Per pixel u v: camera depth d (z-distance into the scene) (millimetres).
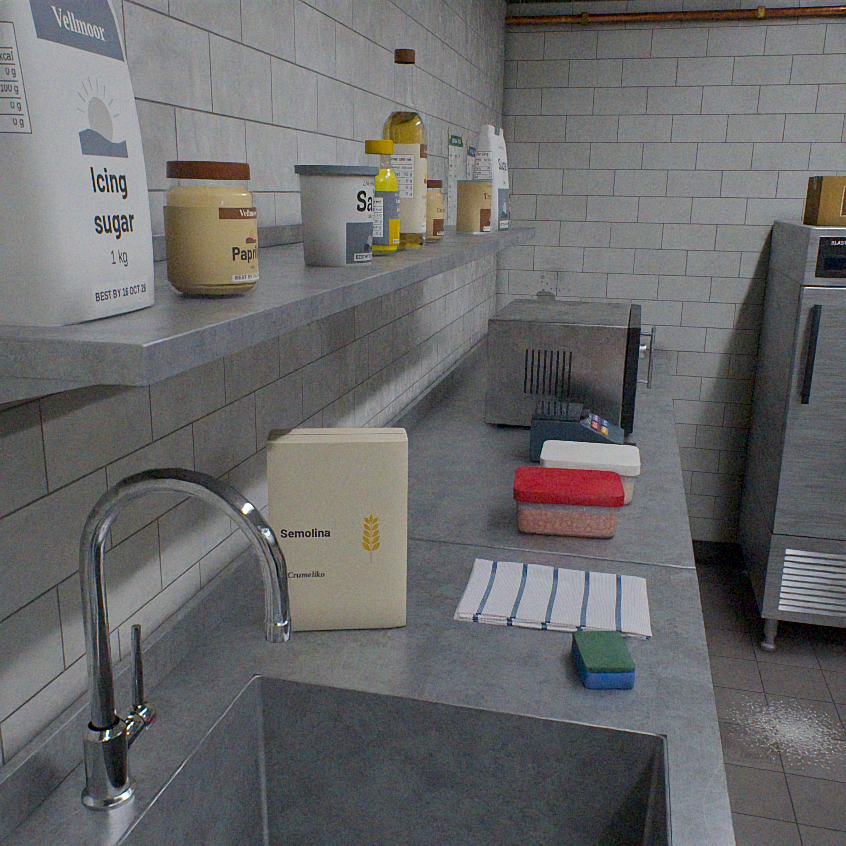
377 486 1198
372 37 1808
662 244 3459
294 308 708
